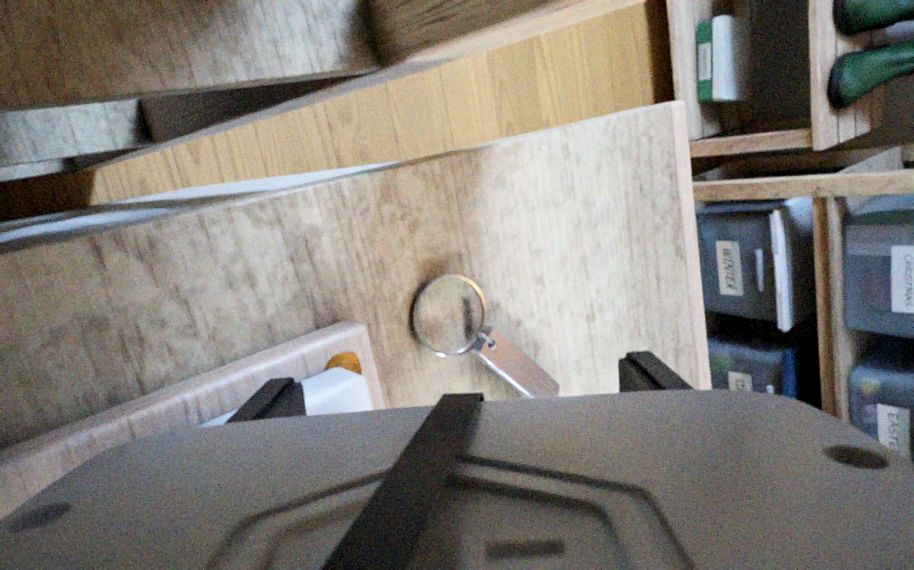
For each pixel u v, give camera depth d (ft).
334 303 0.784
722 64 5.558
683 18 5.555
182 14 0.772
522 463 0.216
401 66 0.944
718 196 5.412
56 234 1.306
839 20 4.811
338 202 0.776
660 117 1.169
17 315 0.586
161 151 3.372
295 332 0.755
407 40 0.882
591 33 5.374
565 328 1.056
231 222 0.698
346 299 0.794
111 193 3.245
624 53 5.665
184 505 0.210
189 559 0.176
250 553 0.175
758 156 6.474
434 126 4.449
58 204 3.111
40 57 0.690
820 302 5.090
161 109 1.753
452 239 0.891
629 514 0.180
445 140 4.519
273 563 0.175
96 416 0.615
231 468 0.235
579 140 1.038
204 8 0.787
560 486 0.198
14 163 1.705
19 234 1.578
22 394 0.594
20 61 0.680
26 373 0.594
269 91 1.241
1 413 0.586
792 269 5.348
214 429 0.279
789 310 5.407
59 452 0.570
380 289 0.824
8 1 0.671
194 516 0.201
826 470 0.205
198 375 0.678
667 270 1.226
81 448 0.580
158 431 0.619
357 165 4.097
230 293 0.704
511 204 0.956
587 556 0.166
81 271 0.614
